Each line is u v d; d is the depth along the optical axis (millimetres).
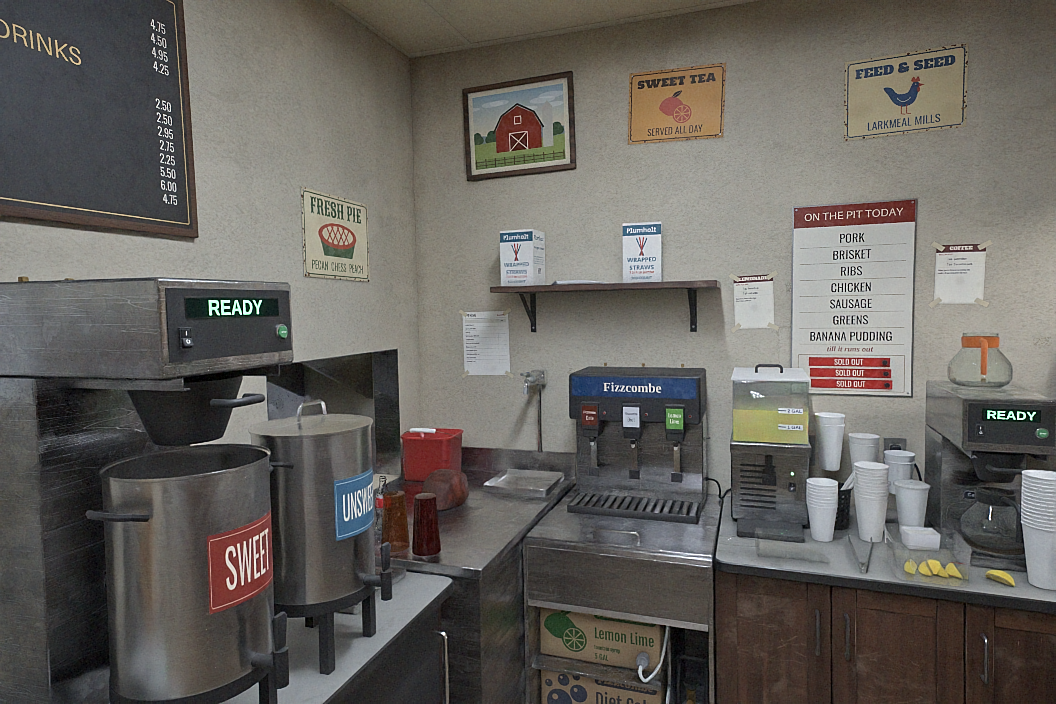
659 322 2624
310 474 1342
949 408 1989
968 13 2229
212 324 1046
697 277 2564
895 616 1818
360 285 2543
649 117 2580
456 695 1875
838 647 1867
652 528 2188
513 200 2791
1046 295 2209
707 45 2497
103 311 991
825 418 2290
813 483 2130
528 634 2146
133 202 1604
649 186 2601
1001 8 2200
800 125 2411
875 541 2064
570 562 2081
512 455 2851
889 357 2362
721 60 2484
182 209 1737
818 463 2468
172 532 1031
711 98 2501
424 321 2969
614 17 2535
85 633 1133
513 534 2089
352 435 1390
